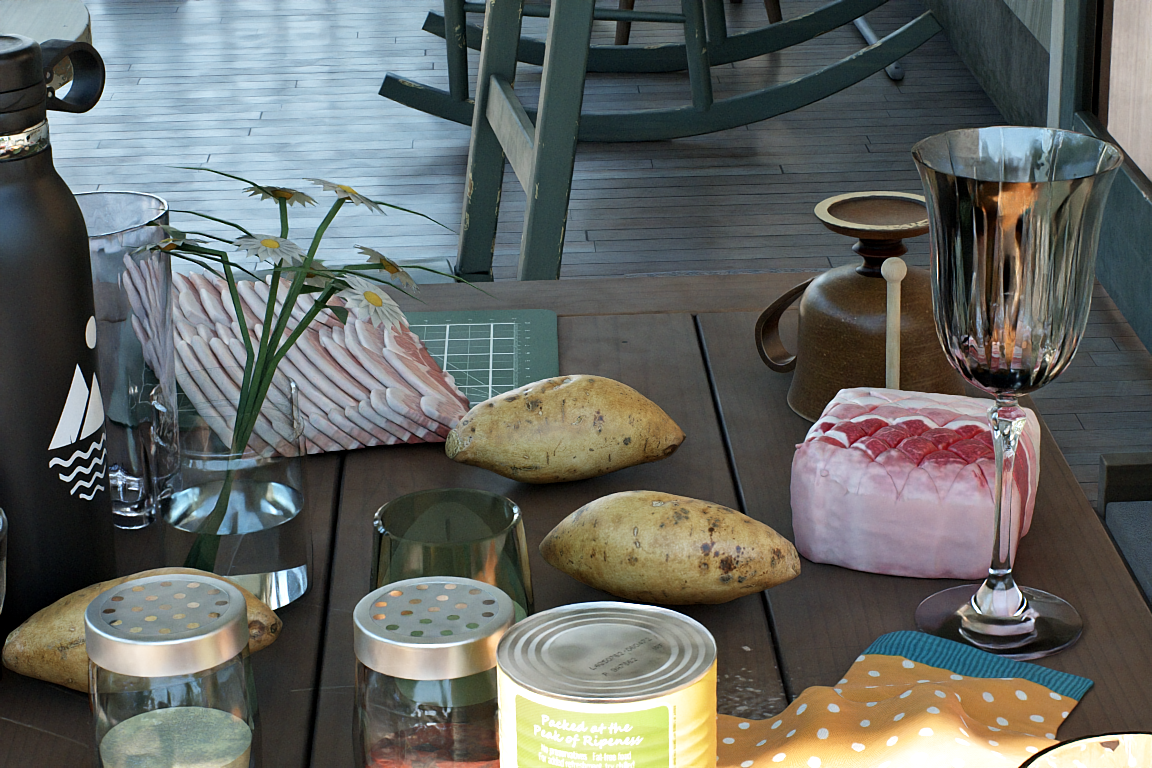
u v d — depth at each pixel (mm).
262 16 5724
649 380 1468
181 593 1007
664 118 4710
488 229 2612
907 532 1211
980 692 1097
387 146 4737
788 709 1079
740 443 1380
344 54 5388
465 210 2606
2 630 1166
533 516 1296
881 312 1376
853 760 1042
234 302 1193
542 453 1309
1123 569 1227
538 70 5234
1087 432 3406
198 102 5051
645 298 1599
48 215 1117
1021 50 4662
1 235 1107
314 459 1370
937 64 5219
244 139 4798
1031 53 4578
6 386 1126
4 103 1099
